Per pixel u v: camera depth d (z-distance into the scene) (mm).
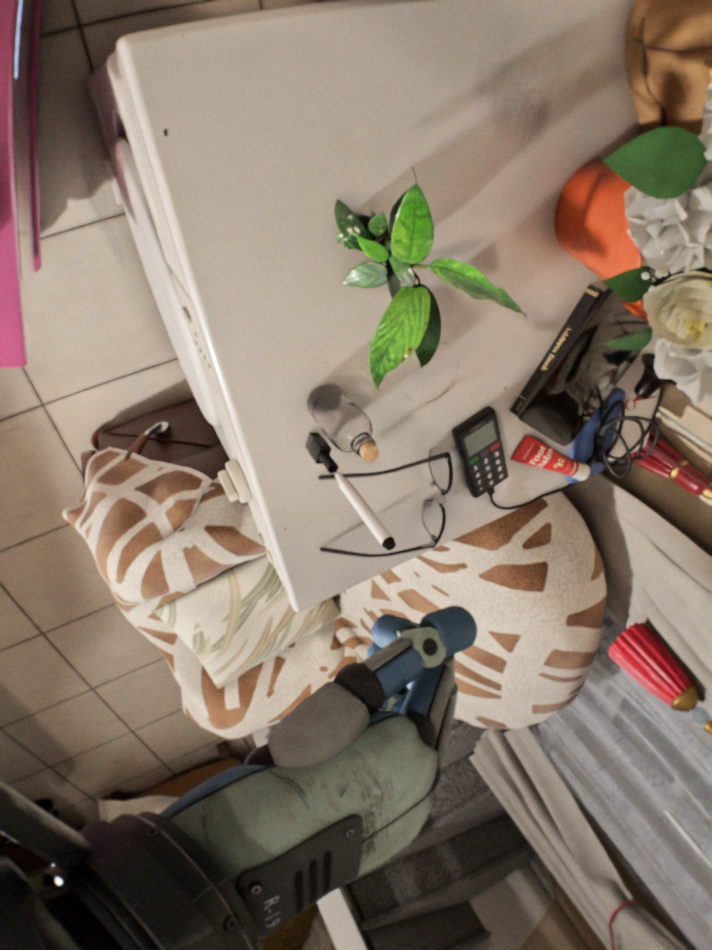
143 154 386
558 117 451
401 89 384
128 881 113
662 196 305
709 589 776
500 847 2259
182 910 112
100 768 2117
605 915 1400
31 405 1224
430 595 998
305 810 145
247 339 446
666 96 431
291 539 601
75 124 959
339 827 147
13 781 1932
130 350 1260
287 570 627
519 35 395
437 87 394
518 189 477
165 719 2114
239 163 368
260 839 136
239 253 404
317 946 2152
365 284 443
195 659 1321
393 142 406
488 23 380
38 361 1178
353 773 155
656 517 873
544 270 544
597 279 584
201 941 109
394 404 557
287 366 477
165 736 2180
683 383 447
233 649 1235
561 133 462
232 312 428
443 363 555
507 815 2419
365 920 1825
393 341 423
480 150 440
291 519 584
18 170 567
